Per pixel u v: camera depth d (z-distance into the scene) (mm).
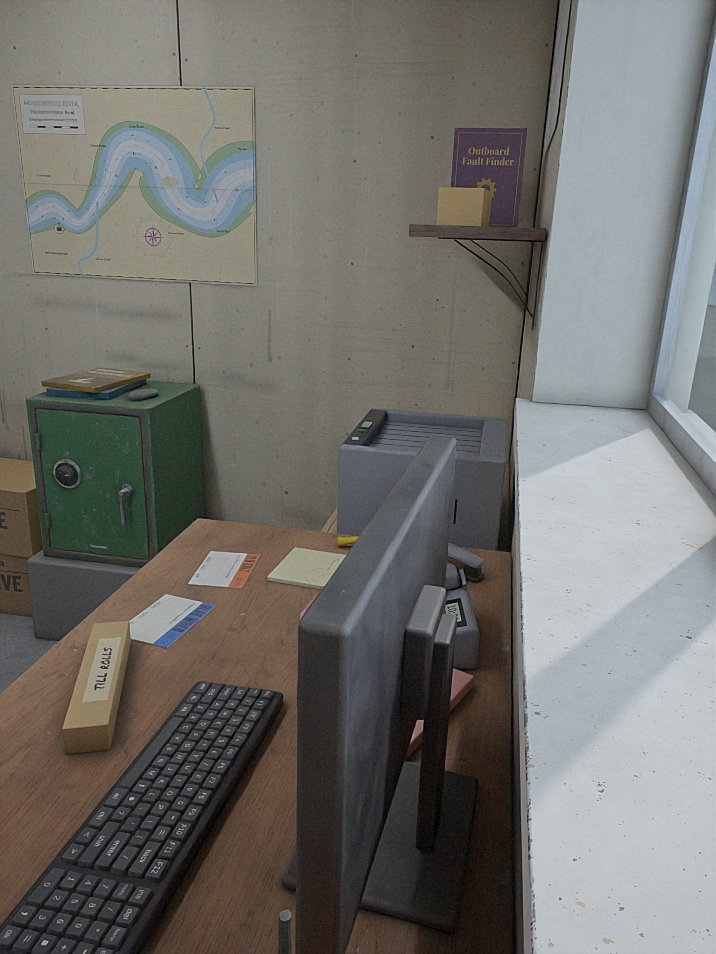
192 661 1125
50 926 675
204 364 2590
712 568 662
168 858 747
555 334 1269
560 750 419
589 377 1280
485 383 2415
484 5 2086
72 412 2278
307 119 2271
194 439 2583
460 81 2156
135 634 1190
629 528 747
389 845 783
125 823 791
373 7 2142
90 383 2334
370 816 615
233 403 2614
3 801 845
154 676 1085
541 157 2380
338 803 504
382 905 716
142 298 2559
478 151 1738
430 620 694
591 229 1207
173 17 2258
